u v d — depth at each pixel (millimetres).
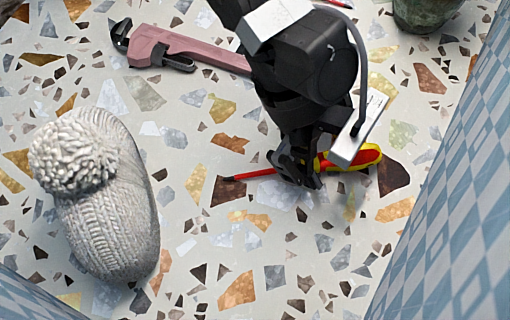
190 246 606
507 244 287
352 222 623
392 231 620
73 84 679
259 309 582
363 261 606
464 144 524
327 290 592
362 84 447
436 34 726
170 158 645
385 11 738
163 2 731
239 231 614
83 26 713
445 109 683
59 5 725
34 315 397
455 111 674
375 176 645
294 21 424
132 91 678
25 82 678
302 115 513
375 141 663
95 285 586
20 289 483
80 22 715
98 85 680
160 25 717
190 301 583
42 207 617
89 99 672
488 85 550
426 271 425
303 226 619
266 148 654
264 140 658
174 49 677
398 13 692
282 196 632
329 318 581
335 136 644
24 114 661
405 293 455
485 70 608
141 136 655
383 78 697
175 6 729
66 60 692
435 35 726
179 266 597
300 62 416
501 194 339
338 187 638
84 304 577
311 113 515
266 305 584
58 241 603
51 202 619
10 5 1636
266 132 662
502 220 313
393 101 685
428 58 711
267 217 622
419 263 461
